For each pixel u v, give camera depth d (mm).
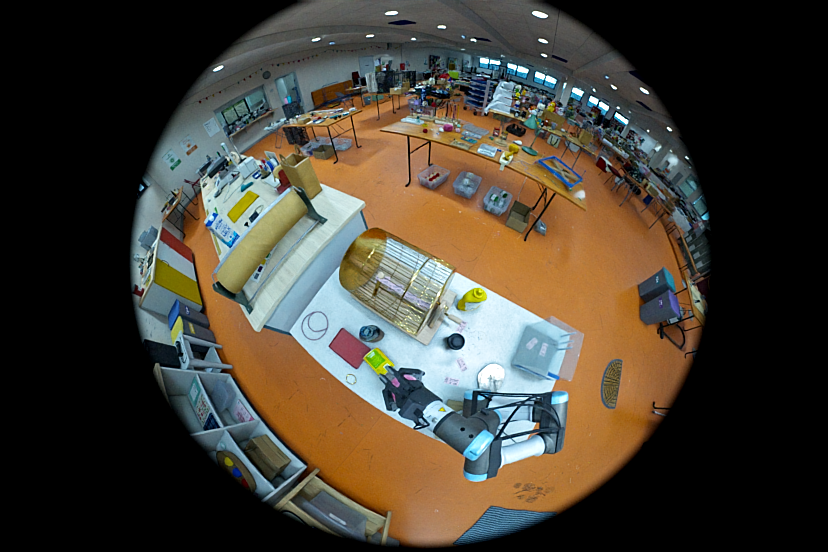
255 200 934
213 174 1333
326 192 915
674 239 2274
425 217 1999
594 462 556
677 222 2014
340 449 863
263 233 557
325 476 684
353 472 752
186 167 2114
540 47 2292
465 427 226
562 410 261
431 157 2654
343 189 2260
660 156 2894
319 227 789
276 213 590
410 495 656
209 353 952
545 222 2036
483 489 661
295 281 680
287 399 1030
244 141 3619
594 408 908
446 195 2188
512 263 1732
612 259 1786
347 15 1234
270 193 956
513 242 1860
